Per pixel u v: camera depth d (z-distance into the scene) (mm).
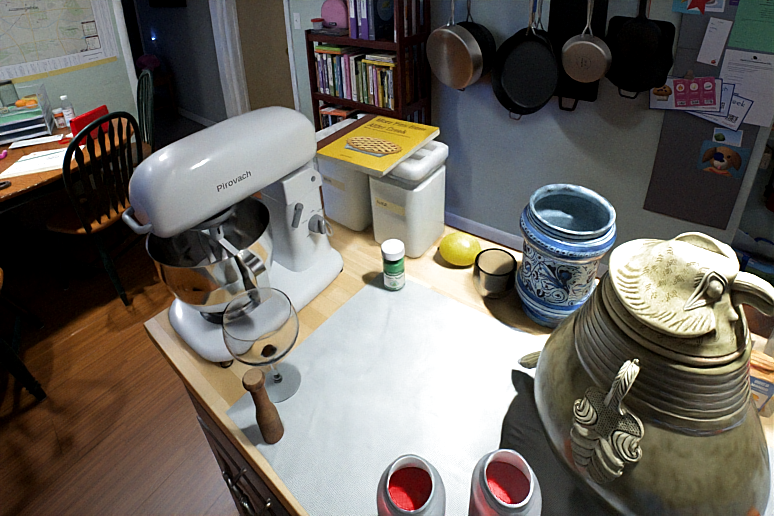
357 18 2061
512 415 536
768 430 498
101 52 2524
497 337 674
